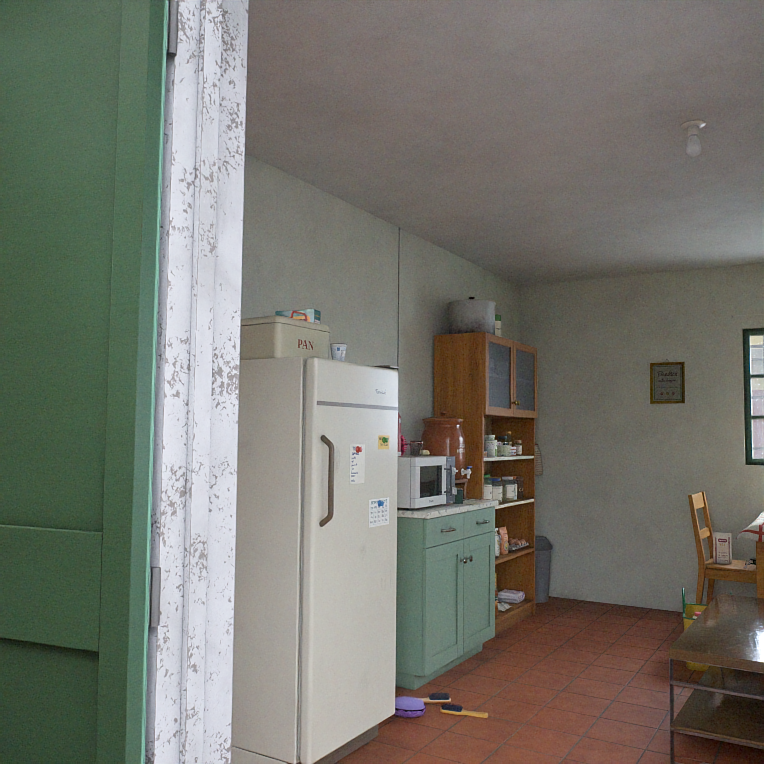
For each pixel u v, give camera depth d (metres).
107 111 1.086
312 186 3.702
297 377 2.628
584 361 5.807
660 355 5.517
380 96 2.719
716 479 5.268
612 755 2.904
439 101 2.754
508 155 3.277
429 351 4.724
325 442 2.592
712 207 3.973
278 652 2.596
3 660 1.088
